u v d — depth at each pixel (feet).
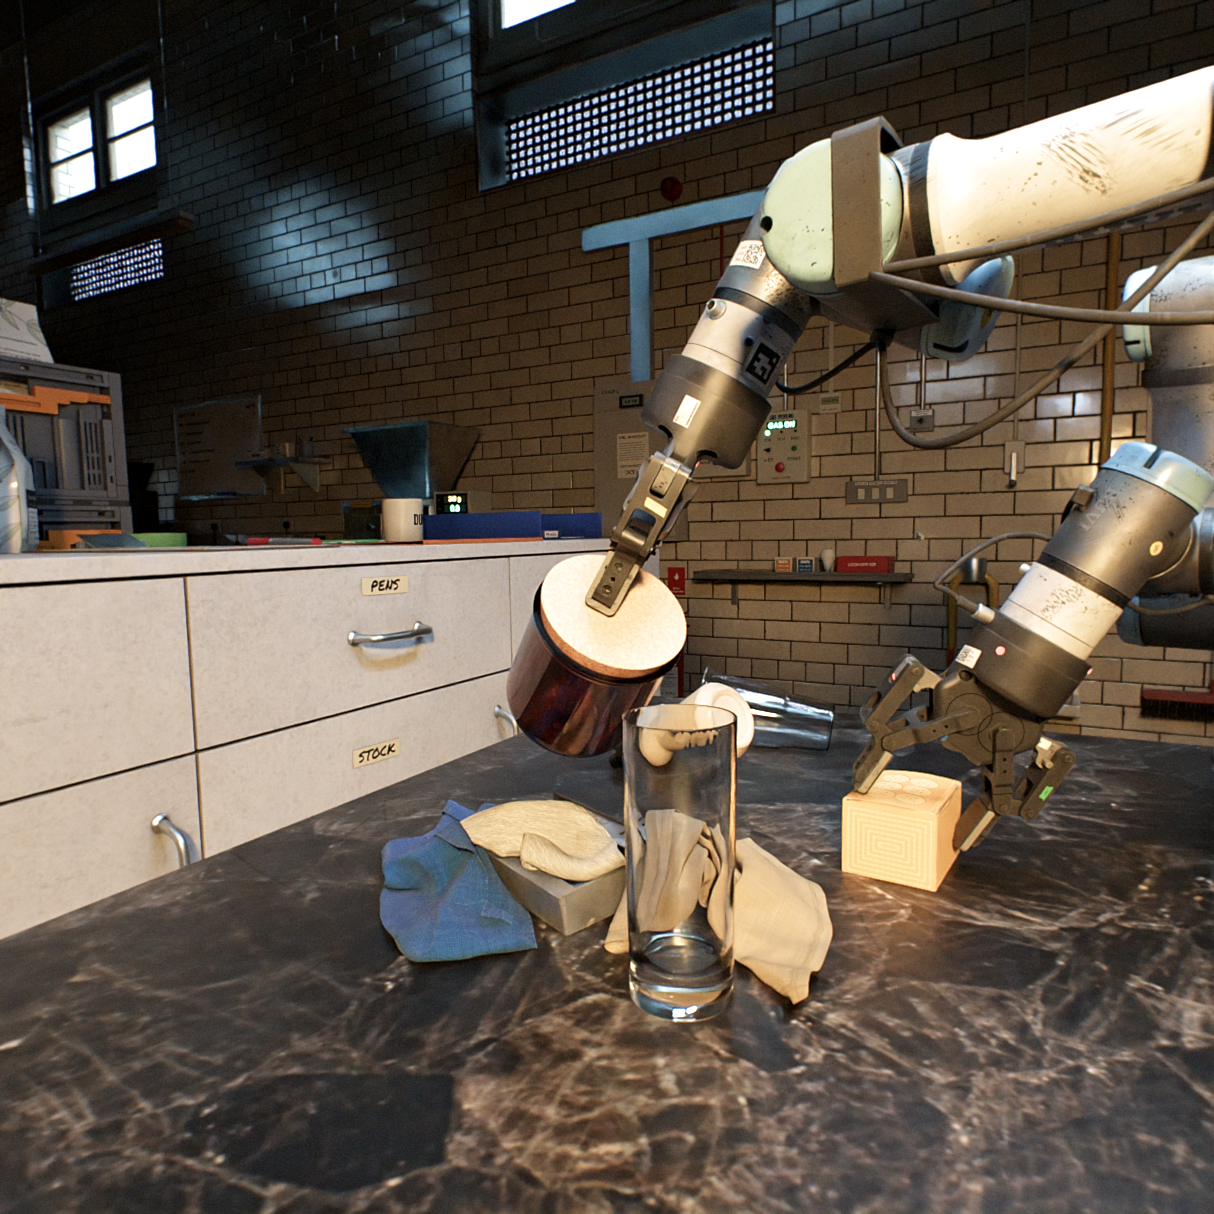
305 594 3.368
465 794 2.608
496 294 13.536
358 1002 1.456
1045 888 1.866
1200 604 1.884
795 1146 1.099
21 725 2.454
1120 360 9.410
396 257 14.505
